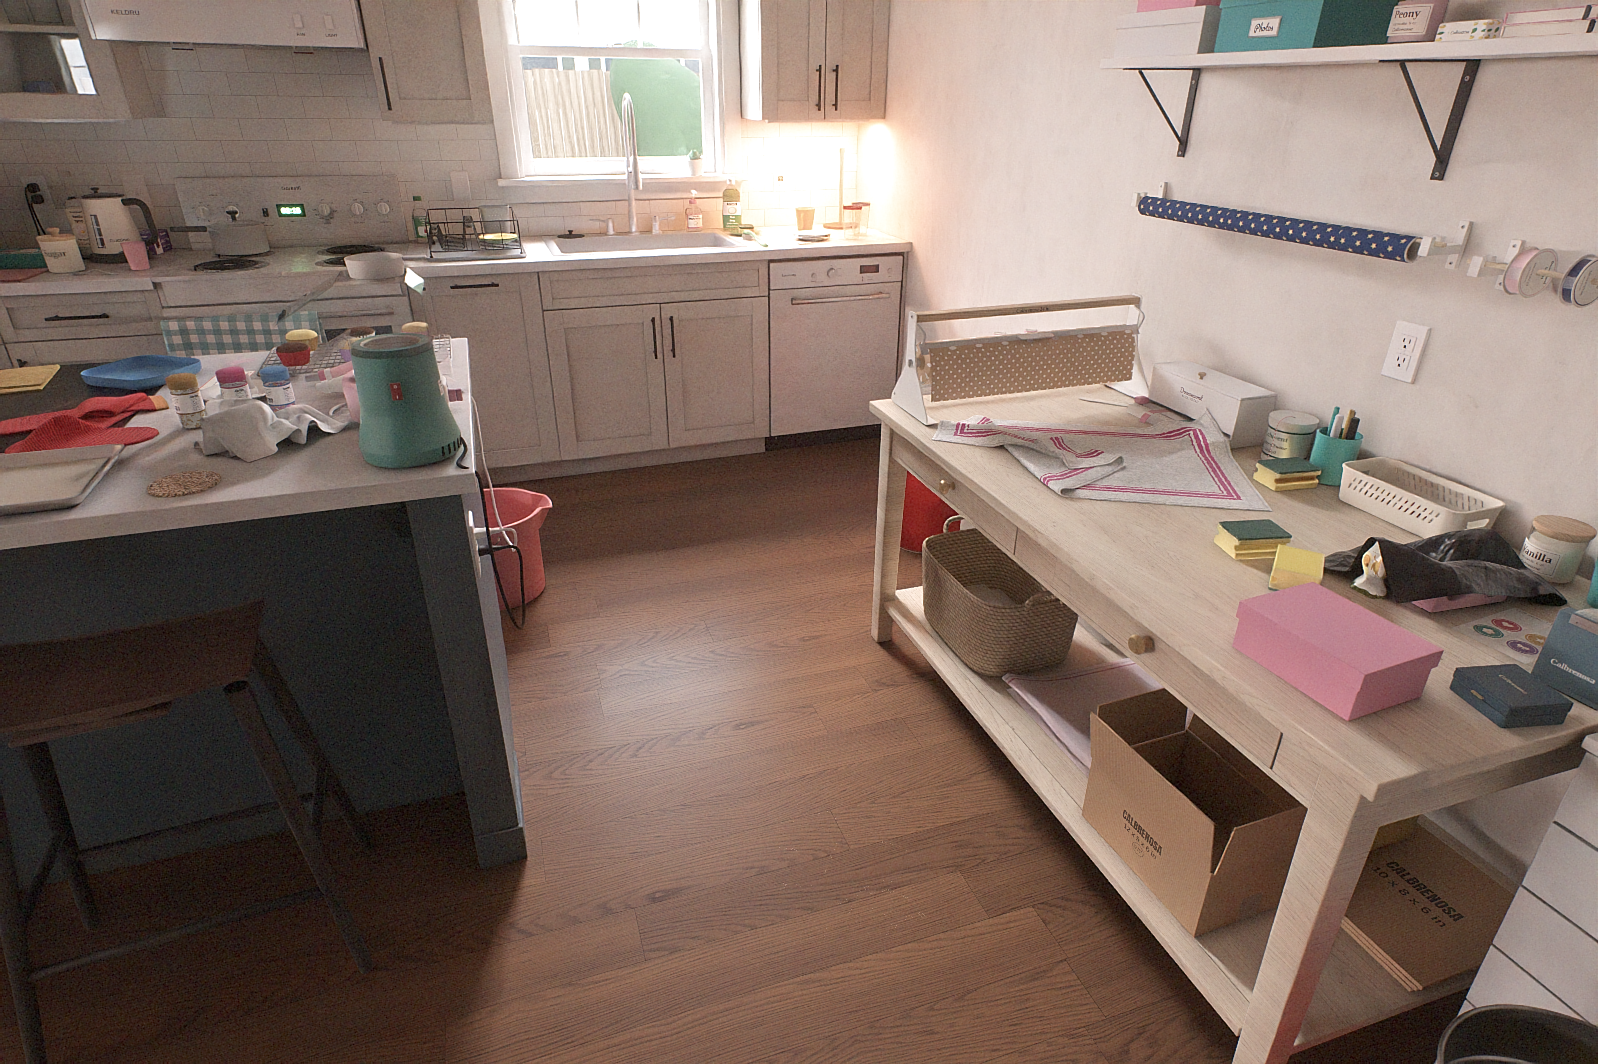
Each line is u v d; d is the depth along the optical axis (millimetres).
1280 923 1310
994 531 1939
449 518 1575
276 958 1721
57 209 3327
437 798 2099
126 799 1859
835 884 1875
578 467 3831
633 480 3788
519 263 3311
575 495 3647
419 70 3255
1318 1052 1564
